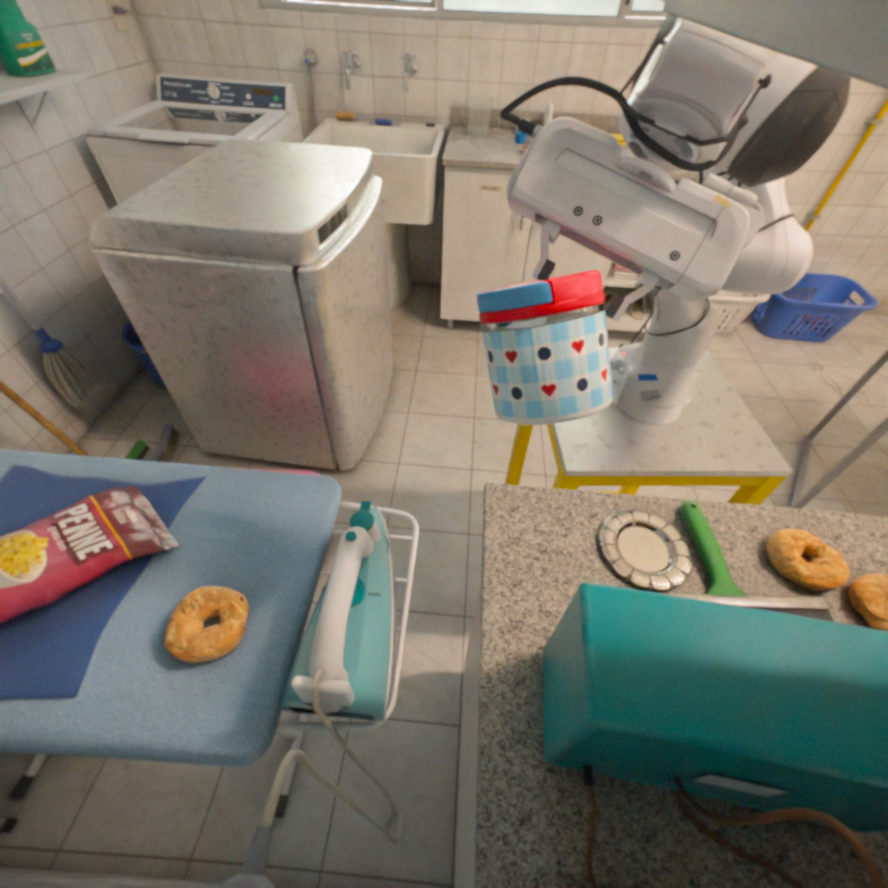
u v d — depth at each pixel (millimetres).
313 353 1410
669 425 942
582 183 383
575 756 433
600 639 384
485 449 1949
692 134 357
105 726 493
